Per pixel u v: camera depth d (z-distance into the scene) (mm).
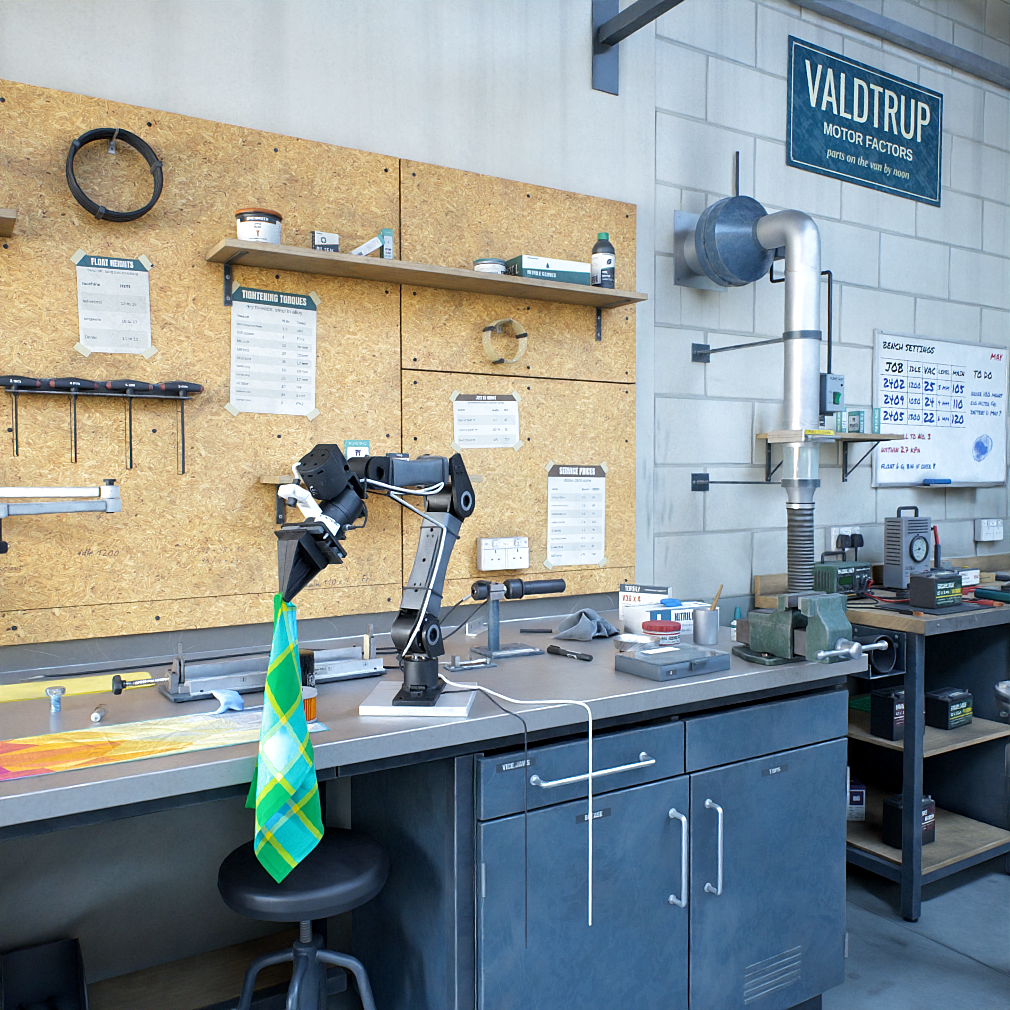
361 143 2369
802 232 2604
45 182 1955
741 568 3148
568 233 2678
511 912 1674
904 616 2696
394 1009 1971
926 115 3605
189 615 2141
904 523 3273
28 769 1311
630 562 2840
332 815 2382
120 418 2048
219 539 2172
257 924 2285
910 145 3557
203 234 2131
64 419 1988
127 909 2122
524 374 2612
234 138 2162
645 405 2899
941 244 3700
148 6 2087
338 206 2303
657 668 1858
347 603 2348
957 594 2873
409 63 2433
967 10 3740
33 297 1950
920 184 3598
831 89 3307
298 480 1425
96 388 1988
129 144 2021
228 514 2181
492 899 1652
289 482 2104
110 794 1272
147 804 1353
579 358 2713
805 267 2602
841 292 3382
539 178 2662
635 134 2845
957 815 3130
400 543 2422
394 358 2397
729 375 3090
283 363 2239
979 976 2402
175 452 2113
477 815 1647
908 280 3588
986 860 3120
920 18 3579
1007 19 3892
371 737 1479
